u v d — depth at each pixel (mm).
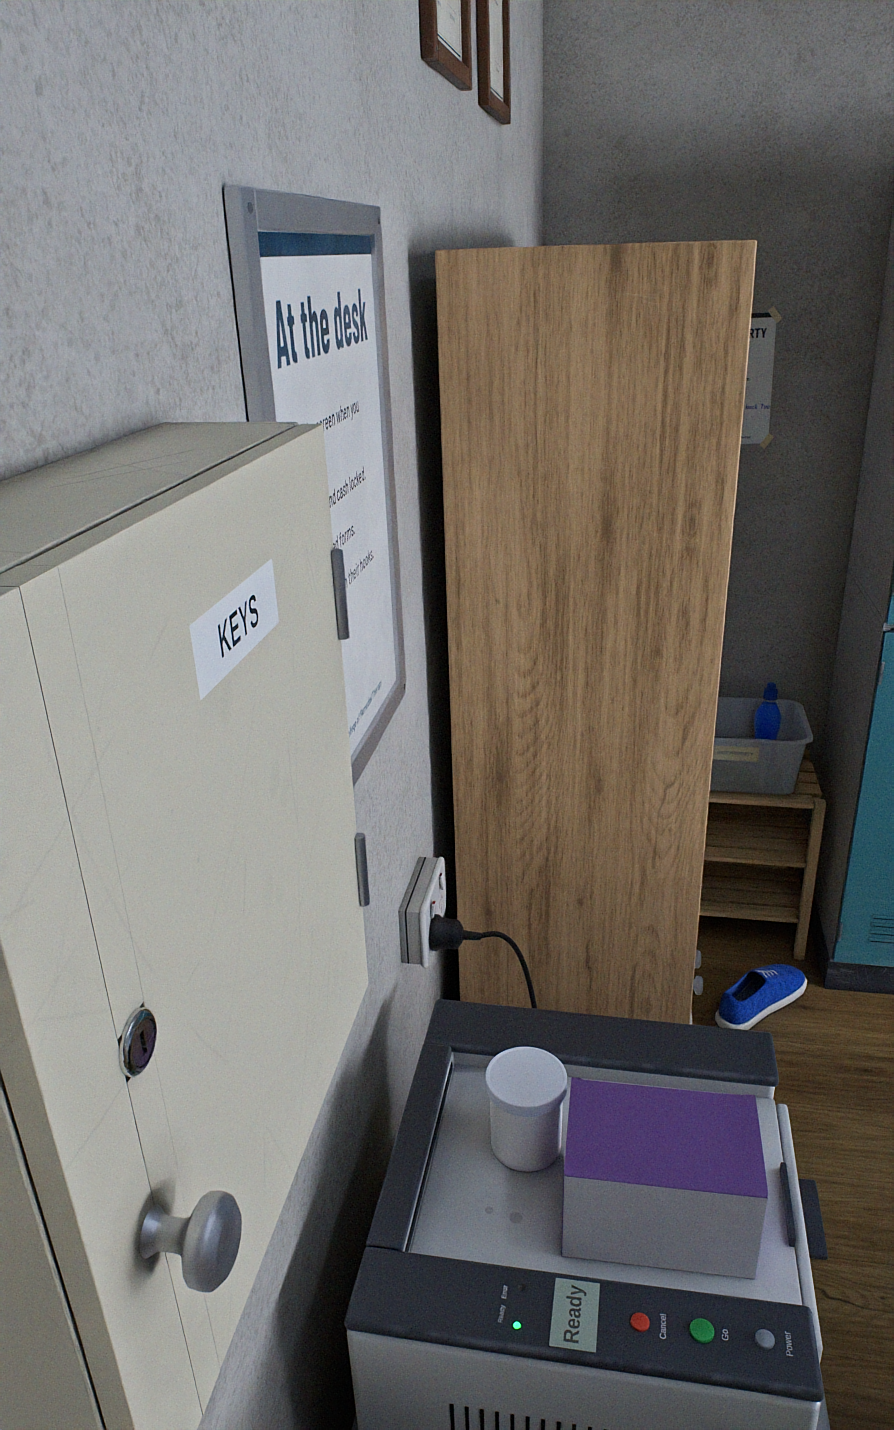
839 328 2310
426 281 1142
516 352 1061
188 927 382
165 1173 372
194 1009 391
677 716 1200
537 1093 893
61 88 423
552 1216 875
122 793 327
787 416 2411
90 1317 332
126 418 493
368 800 992
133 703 331
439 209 1194
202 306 571
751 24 2097
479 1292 776
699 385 1042
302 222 692
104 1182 327
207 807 393
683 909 1311
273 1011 482
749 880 2775
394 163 976
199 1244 343
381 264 901
